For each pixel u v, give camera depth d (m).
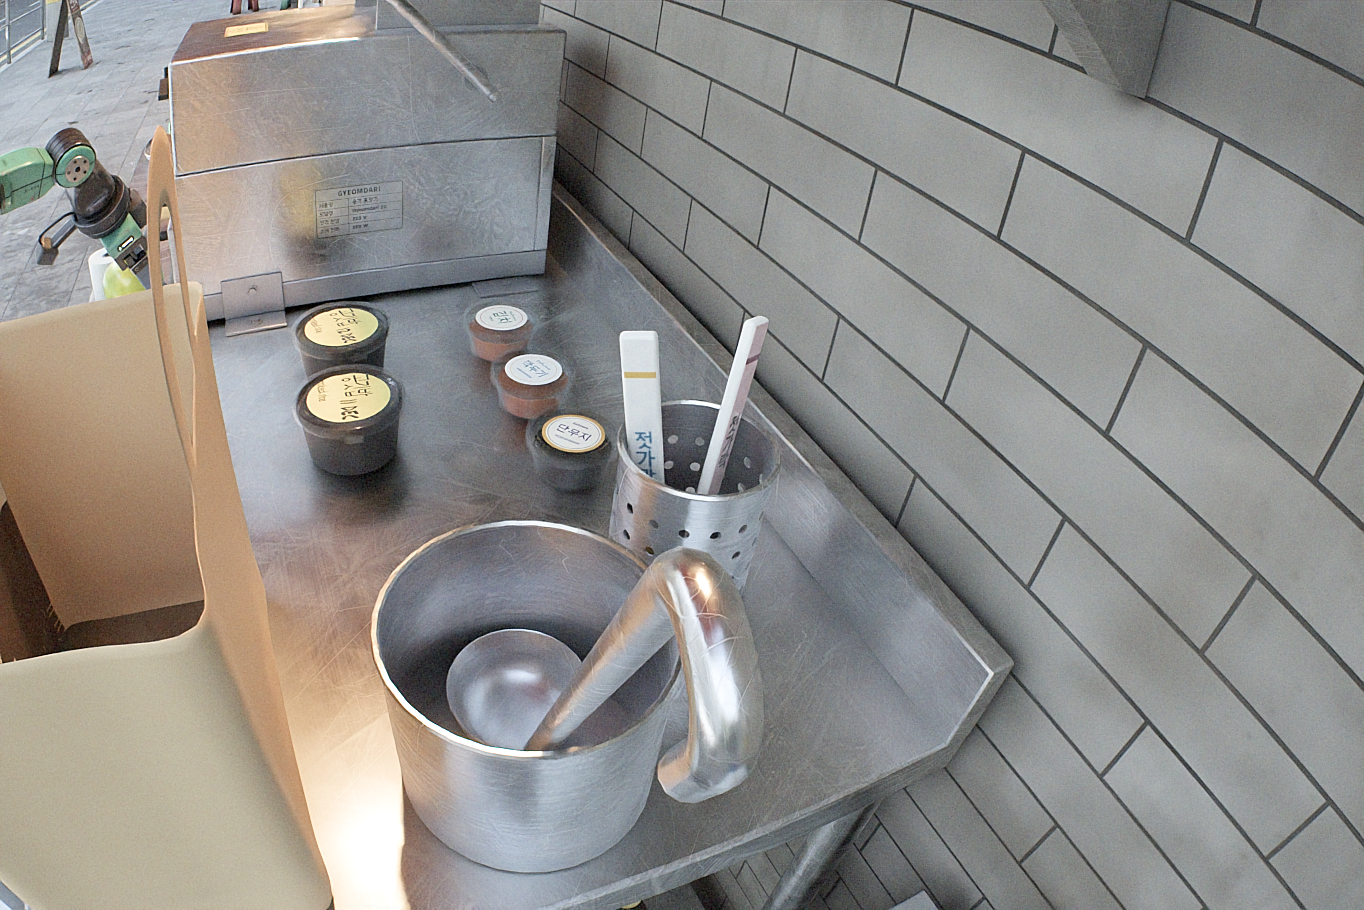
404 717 0.359
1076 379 0.437
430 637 0.467
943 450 0.548
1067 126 0.402
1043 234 0.437
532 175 0.895
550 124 0.866
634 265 0.853
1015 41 0.416
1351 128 0.251
